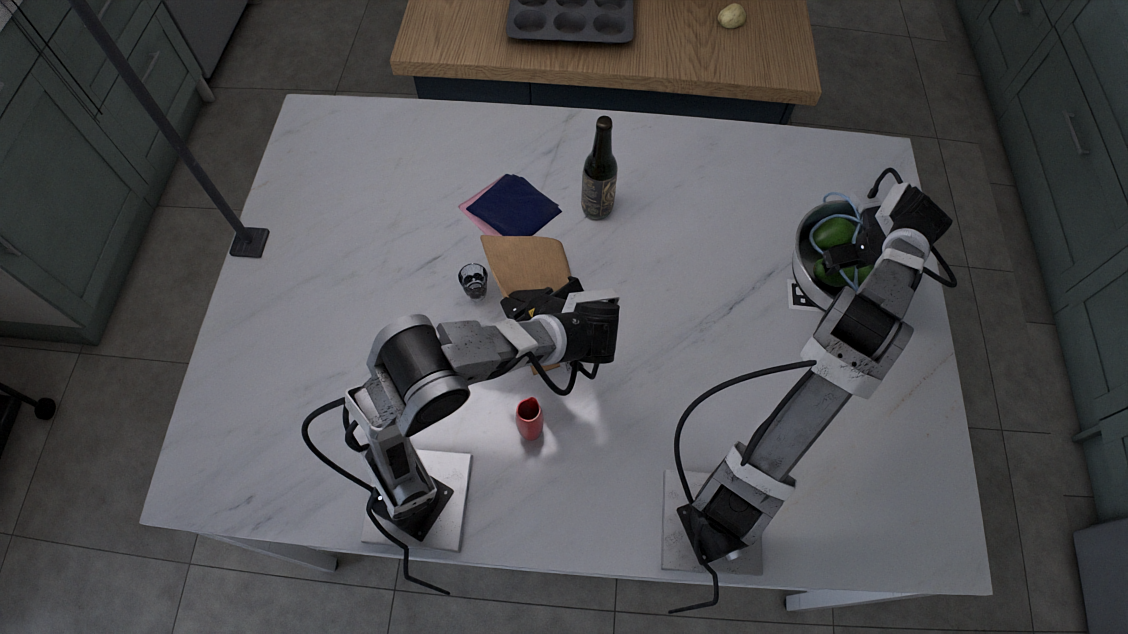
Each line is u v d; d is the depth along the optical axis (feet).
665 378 3.504
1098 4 5.989
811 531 3.159
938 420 3.409
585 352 2.487
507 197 3.974
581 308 2.551
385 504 2.869
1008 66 7.593
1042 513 5.943
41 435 6.191
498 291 3.724
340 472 2.713
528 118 4.292
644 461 3.309
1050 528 5.879
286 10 8.905
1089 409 6.208
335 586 5.647
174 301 6.863
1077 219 6.320
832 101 8.207
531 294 3.109
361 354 3.549
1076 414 6.383
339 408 3.414
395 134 4.227
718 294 3.729
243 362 3.522
